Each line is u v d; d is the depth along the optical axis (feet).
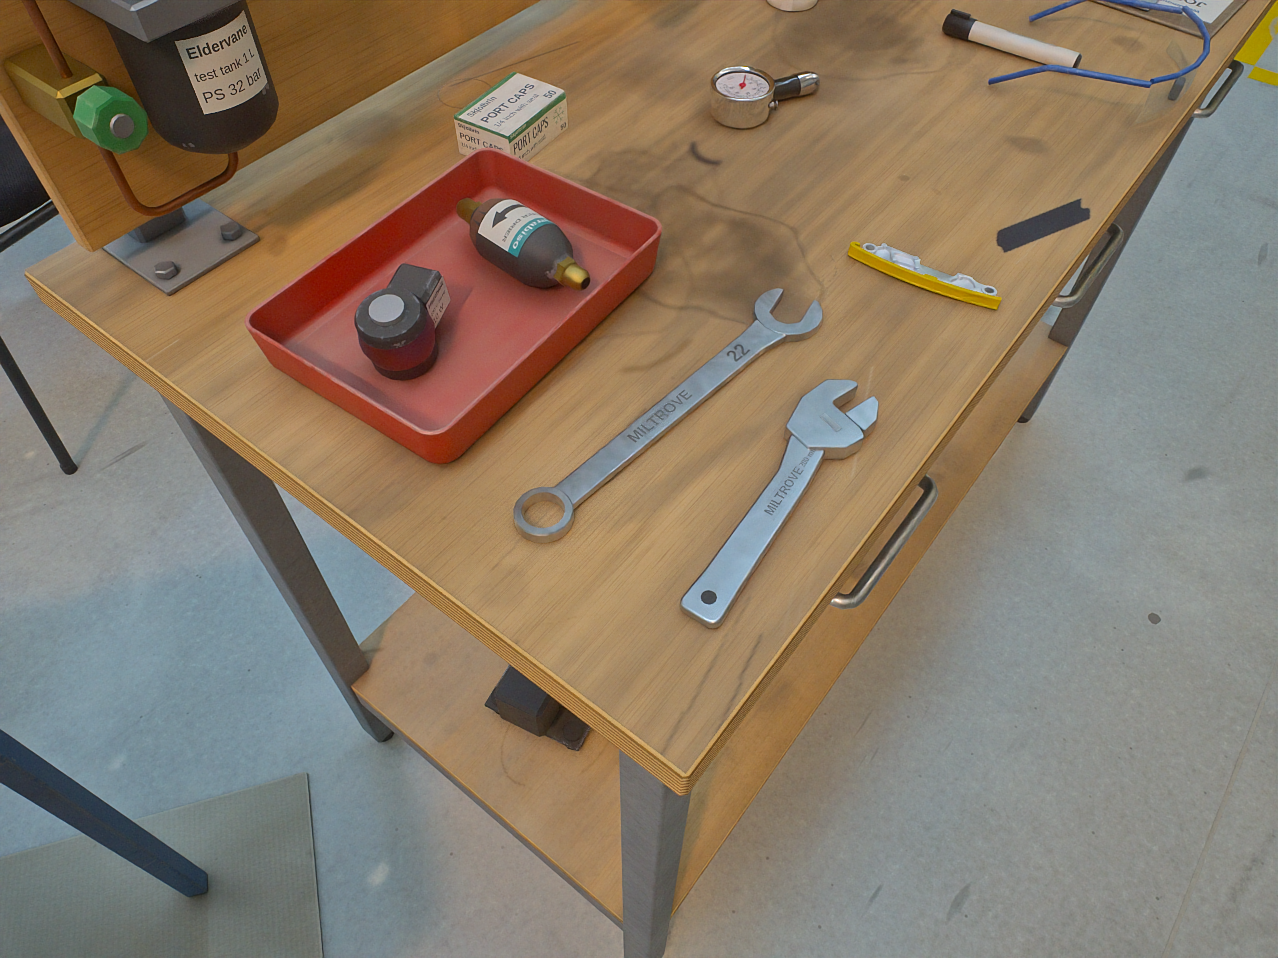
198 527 5.268
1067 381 5.999
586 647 1.578
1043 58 2.733
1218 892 4.097
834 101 2.632
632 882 2.717
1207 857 4.188
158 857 3.625
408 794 4.346
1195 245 6.854
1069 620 4.927
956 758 4.464
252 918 3.997
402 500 1.766
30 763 2.862
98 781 4.377
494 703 3.779
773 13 2.946
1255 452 5.642
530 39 2.838
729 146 2.492
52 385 5.938
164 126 1.848
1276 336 6.265
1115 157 2.469
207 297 2.114
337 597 4.993
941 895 4.084
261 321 1.925
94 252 2.210
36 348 6.142
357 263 2.078
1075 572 5.111
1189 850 4.206
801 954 3.938
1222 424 5.779
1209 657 4.798
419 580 1.684
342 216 2.299
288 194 2.353
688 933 3.986
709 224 2.286
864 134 2.530
